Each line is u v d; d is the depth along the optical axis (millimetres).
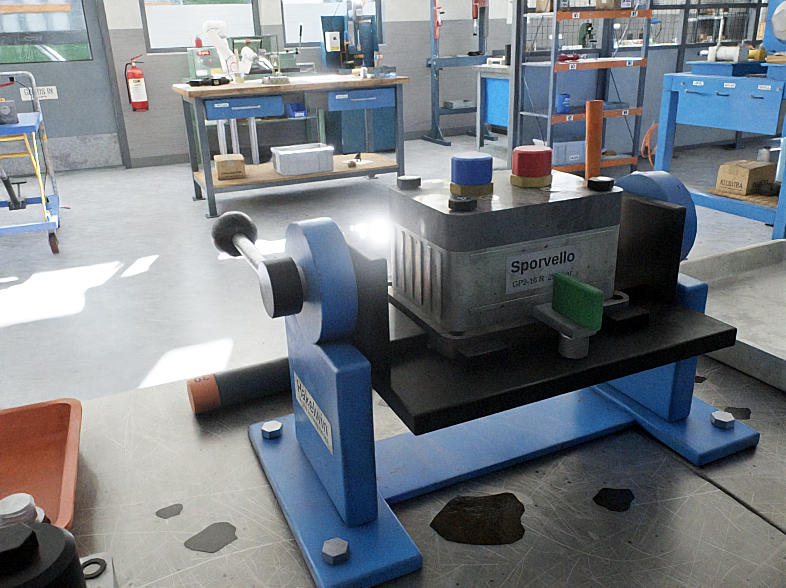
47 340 2839
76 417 454
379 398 524
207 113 4478
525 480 423
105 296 3310
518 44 5204
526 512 395
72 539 220
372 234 4181
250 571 358
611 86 5720
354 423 350
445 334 365
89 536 388
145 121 6563
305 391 402
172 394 541
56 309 3169
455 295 361
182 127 6720
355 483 363
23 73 4365
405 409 320
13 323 3025
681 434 447
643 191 443
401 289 420
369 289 337
